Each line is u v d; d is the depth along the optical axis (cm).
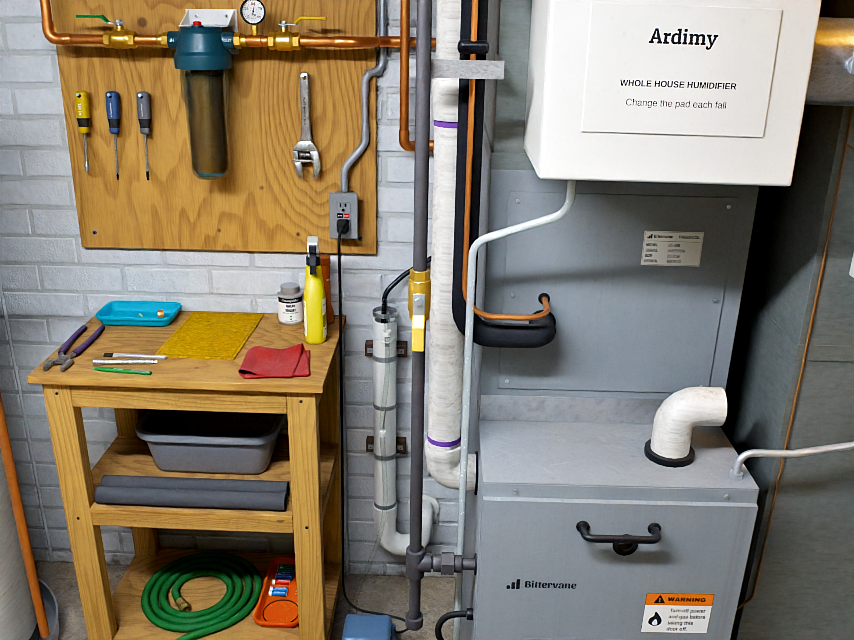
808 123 128.7
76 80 191.1
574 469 133.4
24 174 202.1
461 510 143.5
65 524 240.0
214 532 239.4
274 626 207.9
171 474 202.9
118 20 176.9
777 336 138.7
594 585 134.8
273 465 208.0
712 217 134.0
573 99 104.2
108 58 189.1
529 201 133.8
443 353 136.9
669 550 131.9
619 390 145.9
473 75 113.4
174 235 204.5
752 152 106.0
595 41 101.3
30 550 186.9
